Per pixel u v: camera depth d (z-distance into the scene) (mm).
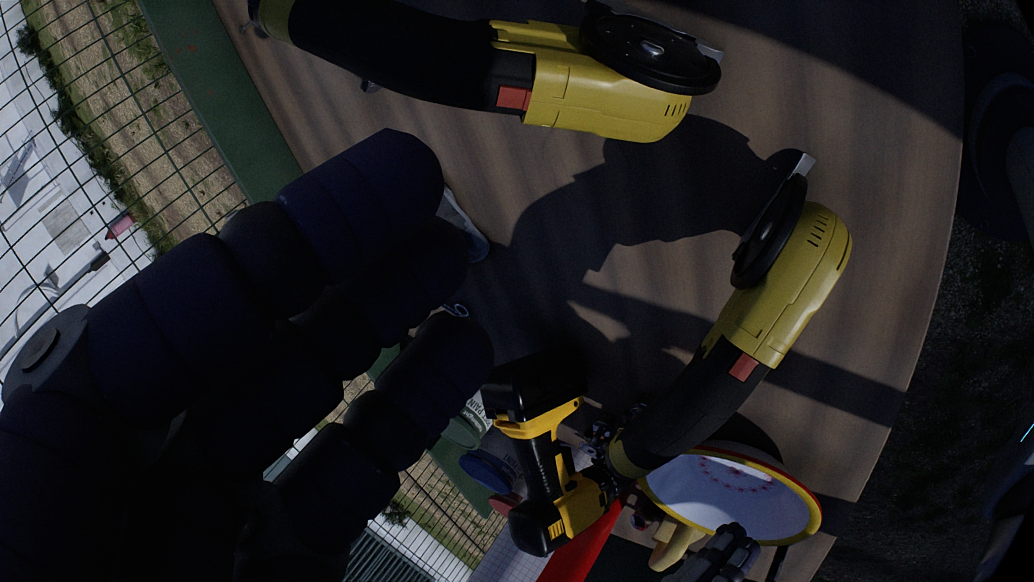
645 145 310
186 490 52
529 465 464
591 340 484
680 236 341
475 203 447
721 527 281
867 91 201
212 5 465
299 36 227
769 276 228
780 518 452
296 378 64
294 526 67
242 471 61
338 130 492
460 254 78
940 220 210
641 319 422
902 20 165
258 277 51
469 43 204
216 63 484
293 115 522
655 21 241
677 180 313
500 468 710
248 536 65
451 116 392
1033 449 249
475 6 309
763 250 223
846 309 290
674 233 342
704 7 229
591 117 223
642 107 218
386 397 79
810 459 405
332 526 69
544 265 450
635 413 487
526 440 455
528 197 404
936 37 156
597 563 1092
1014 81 483
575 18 277
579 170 356
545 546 432
